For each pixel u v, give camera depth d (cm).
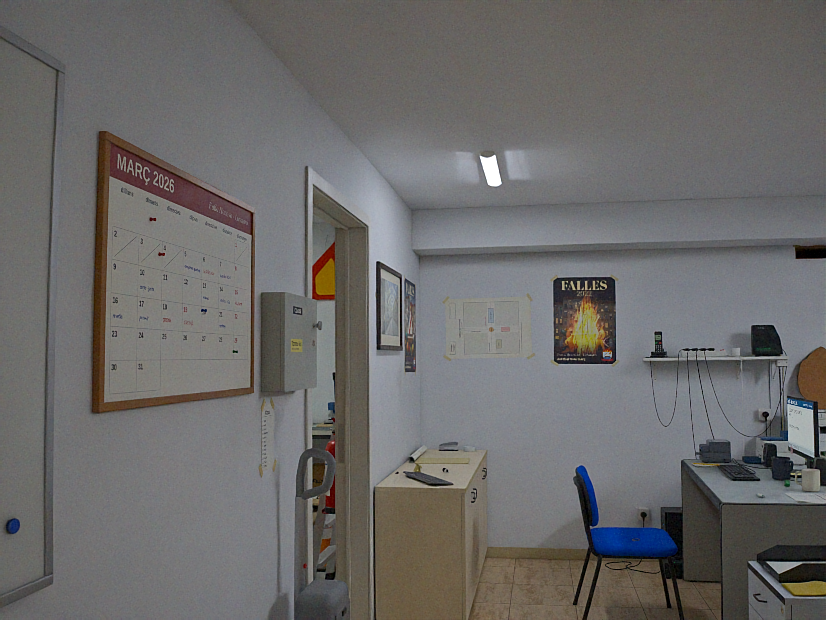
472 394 503.7
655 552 346.2
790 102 280.0
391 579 354.9
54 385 123.4
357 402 351.7
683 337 483.1
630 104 284.2
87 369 132.9
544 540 489.0
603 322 492.3
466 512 357.2
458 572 349.8
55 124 122.5
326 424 603.6
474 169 383.9
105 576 136.2
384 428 389.5
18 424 112.6
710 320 481.0
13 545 110.4
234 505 196.4
